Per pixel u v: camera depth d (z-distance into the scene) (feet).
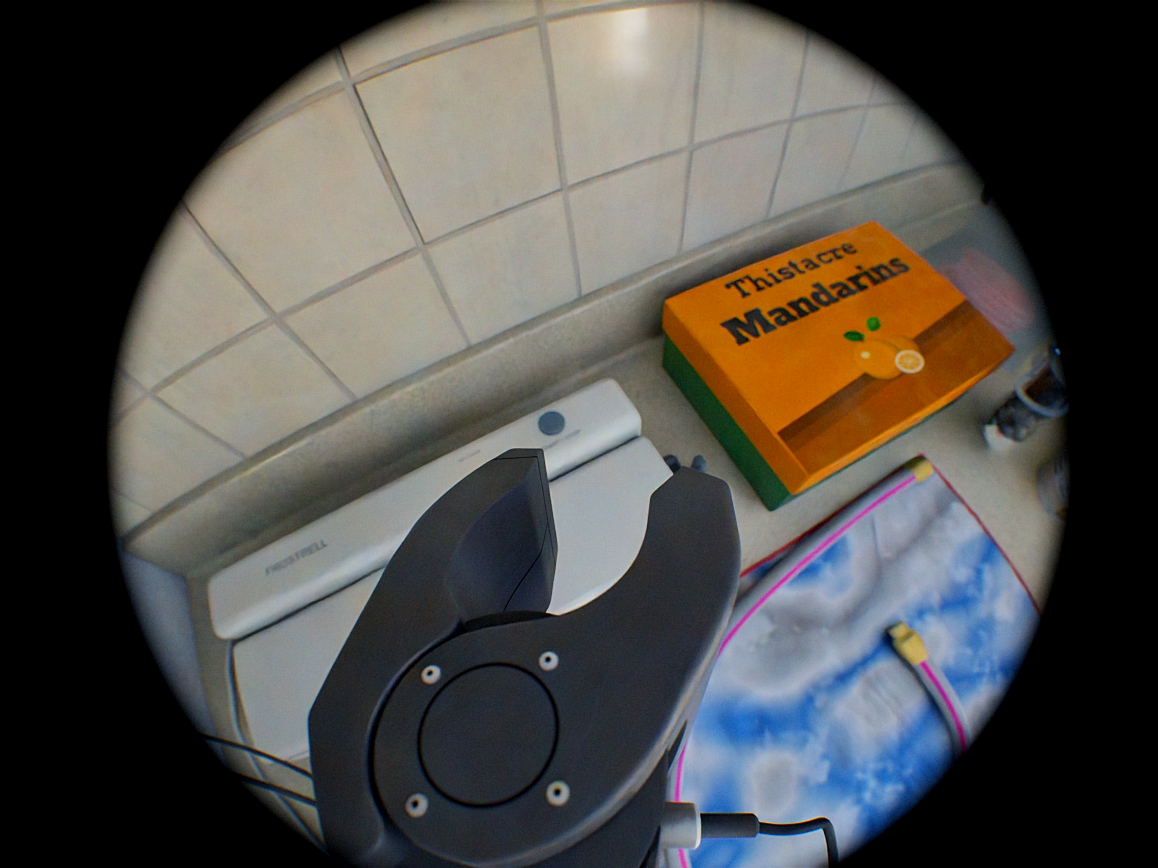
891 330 1.116
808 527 1.199
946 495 1.196
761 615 1.103
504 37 0.637
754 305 1.189
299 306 0.865
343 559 0.988
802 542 1.179
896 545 1.147
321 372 1.030
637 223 1.143
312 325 0.917
